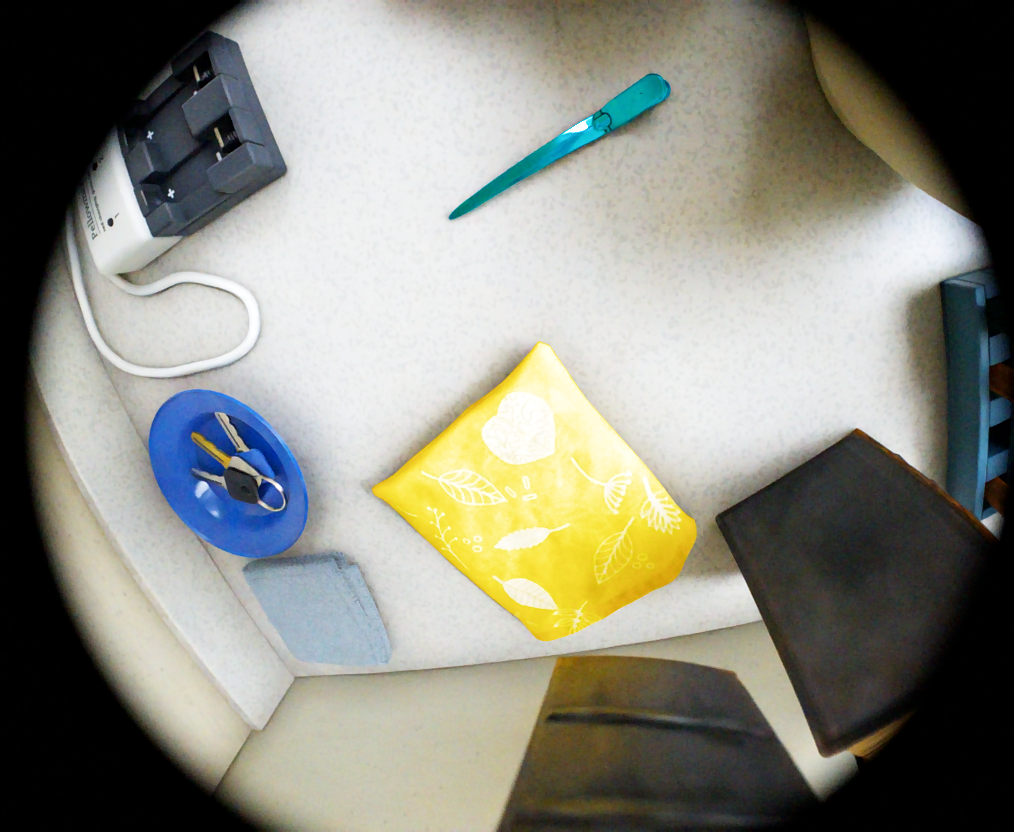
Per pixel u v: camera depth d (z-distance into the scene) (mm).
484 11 159
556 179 180
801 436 205
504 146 177
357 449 239
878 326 182
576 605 230
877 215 166
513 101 171
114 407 244
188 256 212
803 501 190
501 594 236
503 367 212
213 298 218
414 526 230
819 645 134
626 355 202
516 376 191
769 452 210
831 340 187
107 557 225
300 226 200
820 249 175
